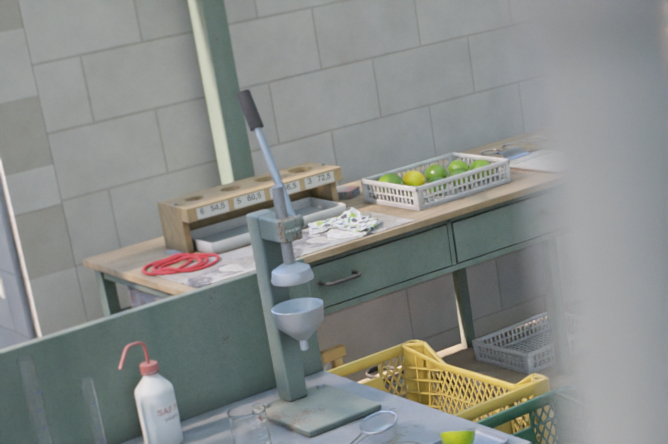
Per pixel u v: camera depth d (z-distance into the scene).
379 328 5.438
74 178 4.653
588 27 0.157
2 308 4.865
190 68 4.822
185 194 4.888
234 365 3.220
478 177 4.763
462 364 5.198
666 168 0.164
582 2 0.156
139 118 4.747
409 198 4.586
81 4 4.571
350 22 5.146
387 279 4.450
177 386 3.147
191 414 3.179
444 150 5.475
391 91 5.294
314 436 3.000
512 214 4.690
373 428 2.963
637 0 0.157
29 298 4.657
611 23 0.157
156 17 4.723
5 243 4.675
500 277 5.734
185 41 4.795
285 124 5.063
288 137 5.079
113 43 4.653
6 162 4.517
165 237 4.502
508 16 0.164
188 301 3.129
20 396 2.946
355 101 5.213
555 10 0.158
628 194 0.164
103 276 4.505
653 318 0.169
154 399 2.994
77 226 4.686
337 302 4.358
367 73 5.222
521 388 3.683
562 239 0.169
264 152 3.032
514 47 5.584
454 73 5.442
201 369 3.174
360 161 5.267
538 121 0.168
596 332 0.170
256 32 4.940
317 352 3.341
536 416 3.736
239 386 3.237
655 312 0.169
